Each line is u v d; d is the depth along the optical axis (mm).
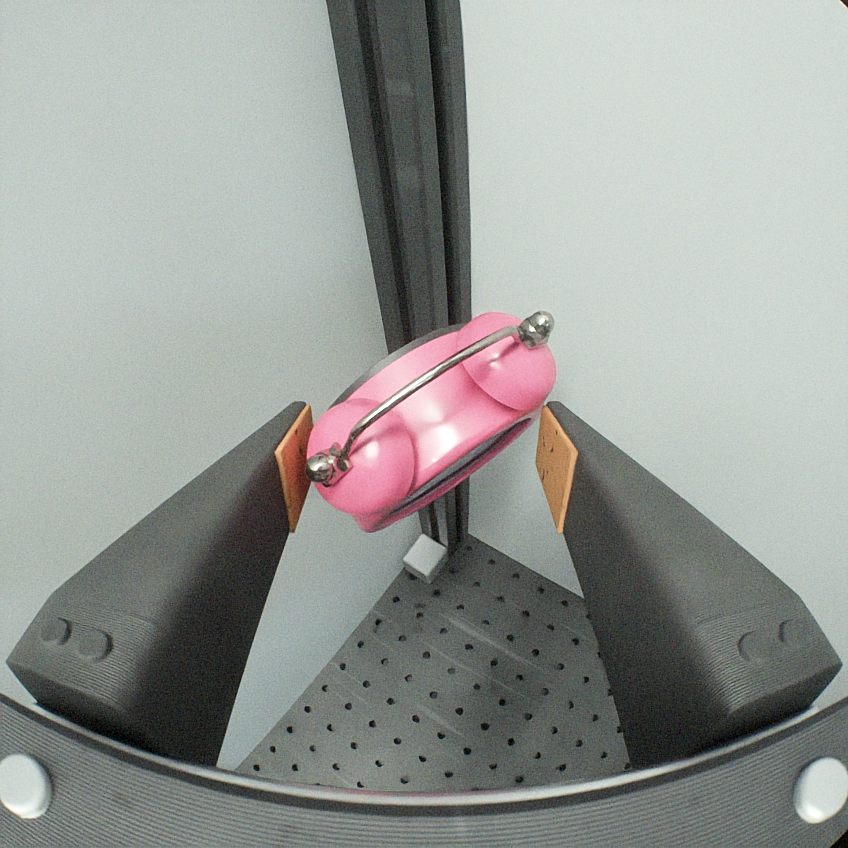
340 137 134
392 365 101
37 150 61
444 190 153
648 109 98
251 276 134
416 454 95
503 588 381
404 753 302
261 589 74
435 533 391
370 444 86
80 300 90
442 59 112
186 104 86
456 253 174
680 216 116
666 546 53
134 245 96
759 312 118
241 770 292
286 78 105
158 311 112
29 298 77
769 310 115
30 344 82
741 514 182
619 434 204
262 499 77
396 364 101
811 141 70
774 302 112
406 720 319
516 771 283
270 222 130
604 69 96
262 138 111
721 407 154
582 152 122
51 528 103
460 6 102
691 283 130
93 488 114
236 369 147
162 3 62
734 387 144
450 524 344
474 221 170
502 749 297
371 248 172
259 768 303
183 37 73
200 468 151
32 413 88
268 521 80
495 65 114
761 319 119
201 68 83
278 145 117
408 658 351
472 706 322
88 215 81
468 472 145
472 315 211
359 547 298
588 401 203
